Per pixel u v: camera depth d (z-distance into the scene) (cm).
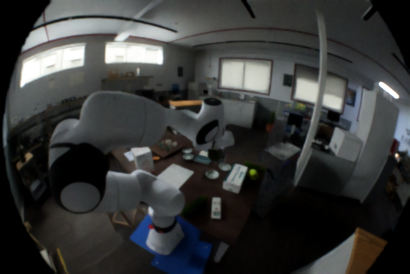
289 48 285.1
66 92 147.6
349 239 20.5
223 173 96.5
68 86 148.0
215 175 92.6
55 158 7.7
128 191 25.4
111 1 72.0
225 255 84.5
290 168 133.7
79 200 8.6
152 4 115.4
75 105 179.4
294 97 364.0
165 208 33.0
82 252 39.2
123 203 23.2
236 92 467.8
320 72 114.1
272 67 365.1
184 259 39.3
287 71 343.9
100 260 45.2
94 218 88.1
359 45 74.8
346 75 221.5
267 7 122.8
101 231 77.6
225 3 134.3
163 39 314.8
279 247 84.9
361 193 92.0
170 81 433.9
